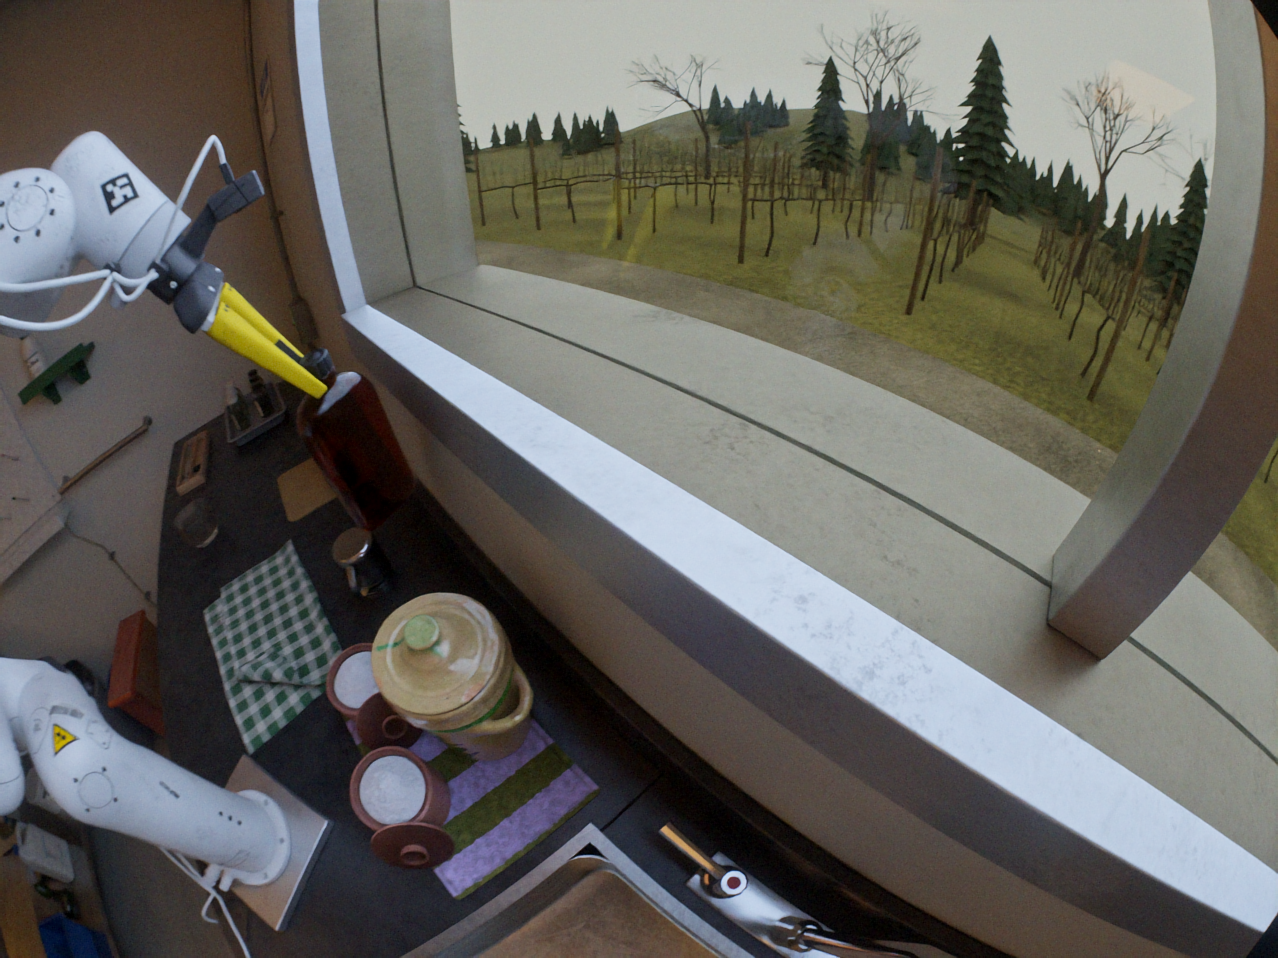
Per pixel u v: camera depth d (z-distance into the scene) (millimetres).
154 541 1043
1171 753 66
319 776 389
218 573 624
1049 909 96
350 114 382
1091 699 108
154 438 953
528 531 379
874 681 141
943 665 141
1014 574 168
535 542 380
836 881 249
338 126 381
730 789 331
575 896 459
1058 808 80
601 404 294
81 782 99
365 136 414
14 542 520
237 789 335
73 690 150
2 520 465
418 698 306
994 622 150
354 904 276
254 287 1046
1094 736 95
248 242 960
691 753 363
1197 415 63
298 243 750
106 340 705
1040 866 84
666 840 362
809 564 187
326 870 300
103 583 883
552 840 364
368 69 358
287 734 424
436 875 322
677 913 298
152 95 450
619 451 254
